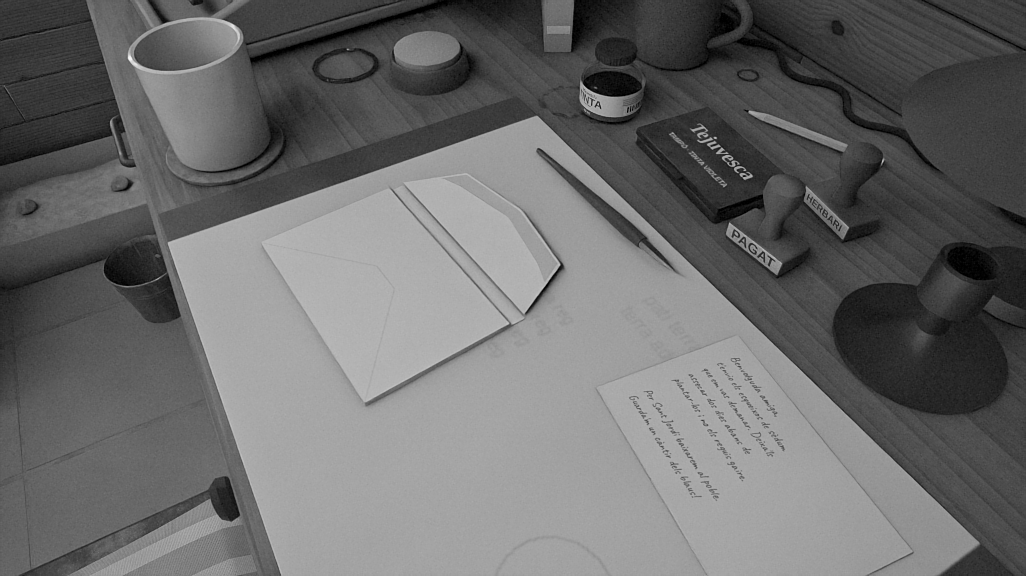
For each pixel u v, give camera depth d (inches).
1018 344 17.31
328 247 19.34
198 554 25.01
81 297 58.41
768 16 27.77
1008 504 14.55
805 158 22.31
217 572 24.60
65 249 58.86
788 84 25.17
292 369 16.79
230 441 15.66
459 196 20.67
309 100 24.73
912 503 14.42
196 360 17.29
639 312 17.89
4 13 56.53
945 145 12.24
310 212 20.55
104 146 66.54
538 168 21.84
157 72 19.05
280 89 25.22
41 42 59.10
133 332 55.86
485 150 22.48
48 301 58.15
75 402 51.51
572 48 26.99
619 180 21.65
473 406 16.05
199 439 49.37
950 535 13.97
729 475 14.80
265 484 14.80
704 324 17.61
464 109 24.29
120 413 50.84
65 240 58.34
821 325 17.75
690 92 24.89
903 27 22.97
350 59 26.57
